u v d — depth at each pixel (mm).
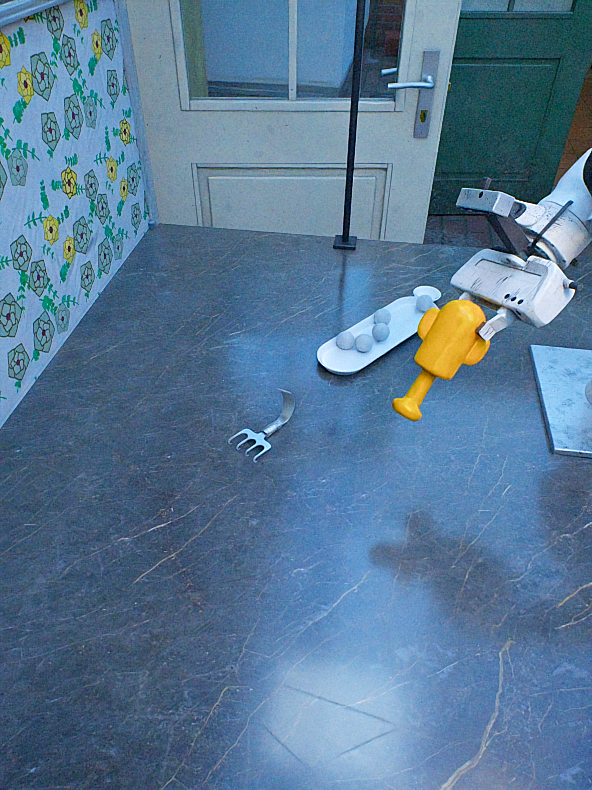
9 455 1044
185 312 1379
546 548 910
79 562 886
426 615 827
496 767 689
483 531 932
